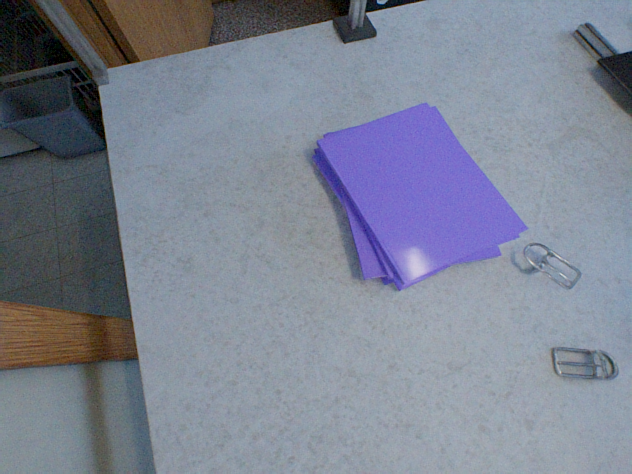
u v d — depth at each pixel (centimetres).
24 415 30.6
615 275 42.2
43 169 144.0
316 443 35.4
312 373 38.0
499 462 34.7
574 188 47.0
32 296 122.9
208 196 46.8
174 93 54.1
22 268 127.0
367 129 45.5
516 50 57.4
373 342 39.3
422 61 56.5
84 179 142.0
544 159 48.9
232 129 51.2
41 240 131.4
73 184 141.0
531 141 50.1
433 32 59.2
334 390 37.4
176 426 36.1
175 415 36.5
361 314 40.6
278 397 37.1
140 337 39.6
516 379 37.7
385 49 57.6
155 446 35.4
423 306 40.9
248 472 34.4
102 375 43.7
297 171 48.3
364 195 41.6
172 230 44.9
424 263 38.3
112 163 49.0
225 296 41.5
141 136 50.8
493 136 50.5
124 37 96.8
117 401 44.9
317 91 54.0
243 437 35.6
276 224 45.1
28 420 30.9
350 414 36.4
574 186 47.1
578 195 46.6
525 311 40.6
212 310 40.8
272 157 49.2
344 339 39.5
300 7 183.3
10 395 30.0
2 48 141.7
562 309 40.6
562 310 40.6
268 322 40.2
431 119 46.1
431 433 35.7
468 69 55.8
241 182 47.6
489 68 55.8
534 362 38.3
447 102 53.1
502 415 36.3
